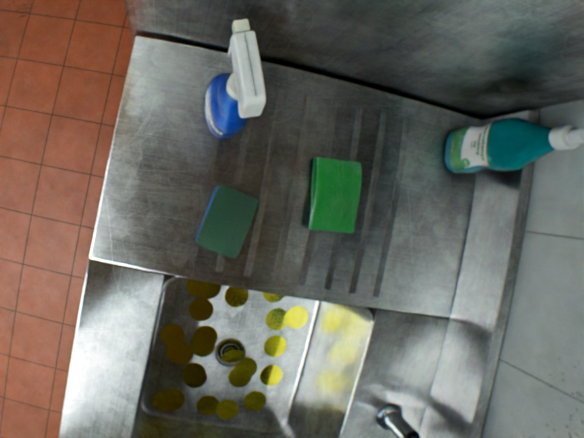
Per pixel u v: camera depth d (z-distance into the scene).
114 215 0.605
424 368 0.593
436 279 0.599
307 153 0.607
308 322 0.804
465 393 0.517
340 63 0.559
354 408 0.591
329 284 0.598
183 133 0.609
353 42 0.479
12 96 1.520
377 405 0.591
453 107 0.606
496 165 0.490
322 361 0.725
